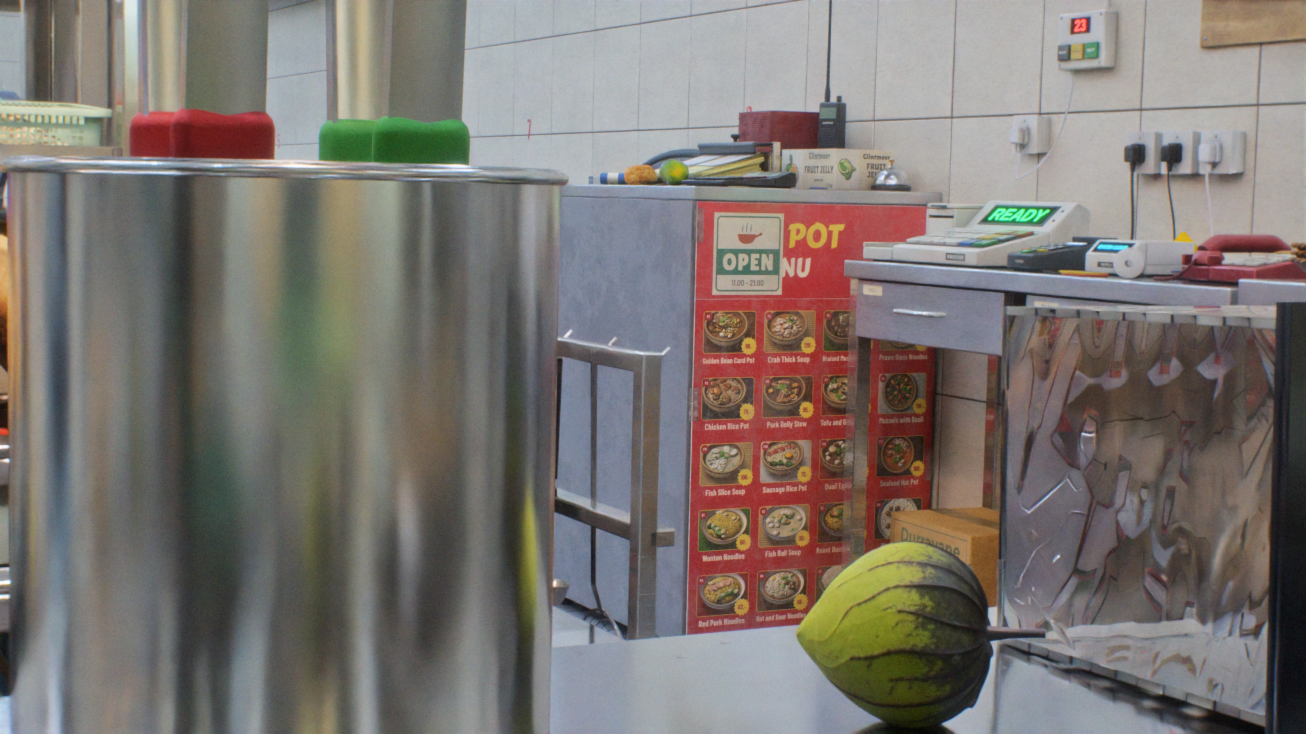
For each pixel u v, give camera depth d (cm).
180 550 37.0
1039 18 399.6
